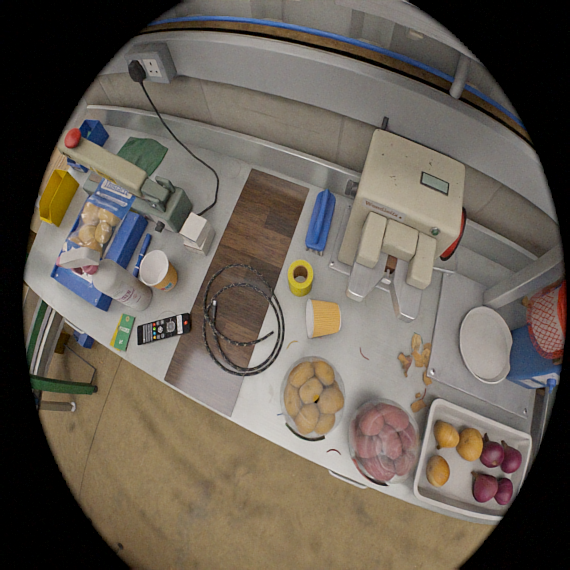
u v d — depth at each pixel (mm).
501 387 617
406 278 475
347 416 622
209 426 1420
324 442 608
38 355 1117
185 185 806
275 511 1303
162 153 844
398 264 491
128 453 1380
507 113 388
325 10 448
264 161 788
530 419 598
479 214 651
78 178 840
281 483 1340
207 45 515
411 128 514
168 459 1374
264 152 754
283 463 1366
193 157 835
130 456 1376
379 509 1292
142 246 735
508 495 495
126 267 734
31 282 737
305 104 606
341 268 713
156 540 1255
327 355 661
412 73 460
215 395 637
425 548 1222
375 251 461
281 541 1262
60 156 1065
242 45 494
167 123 791
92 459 1365
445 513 555
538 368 502
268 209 770
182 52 547
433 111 460
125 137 878
